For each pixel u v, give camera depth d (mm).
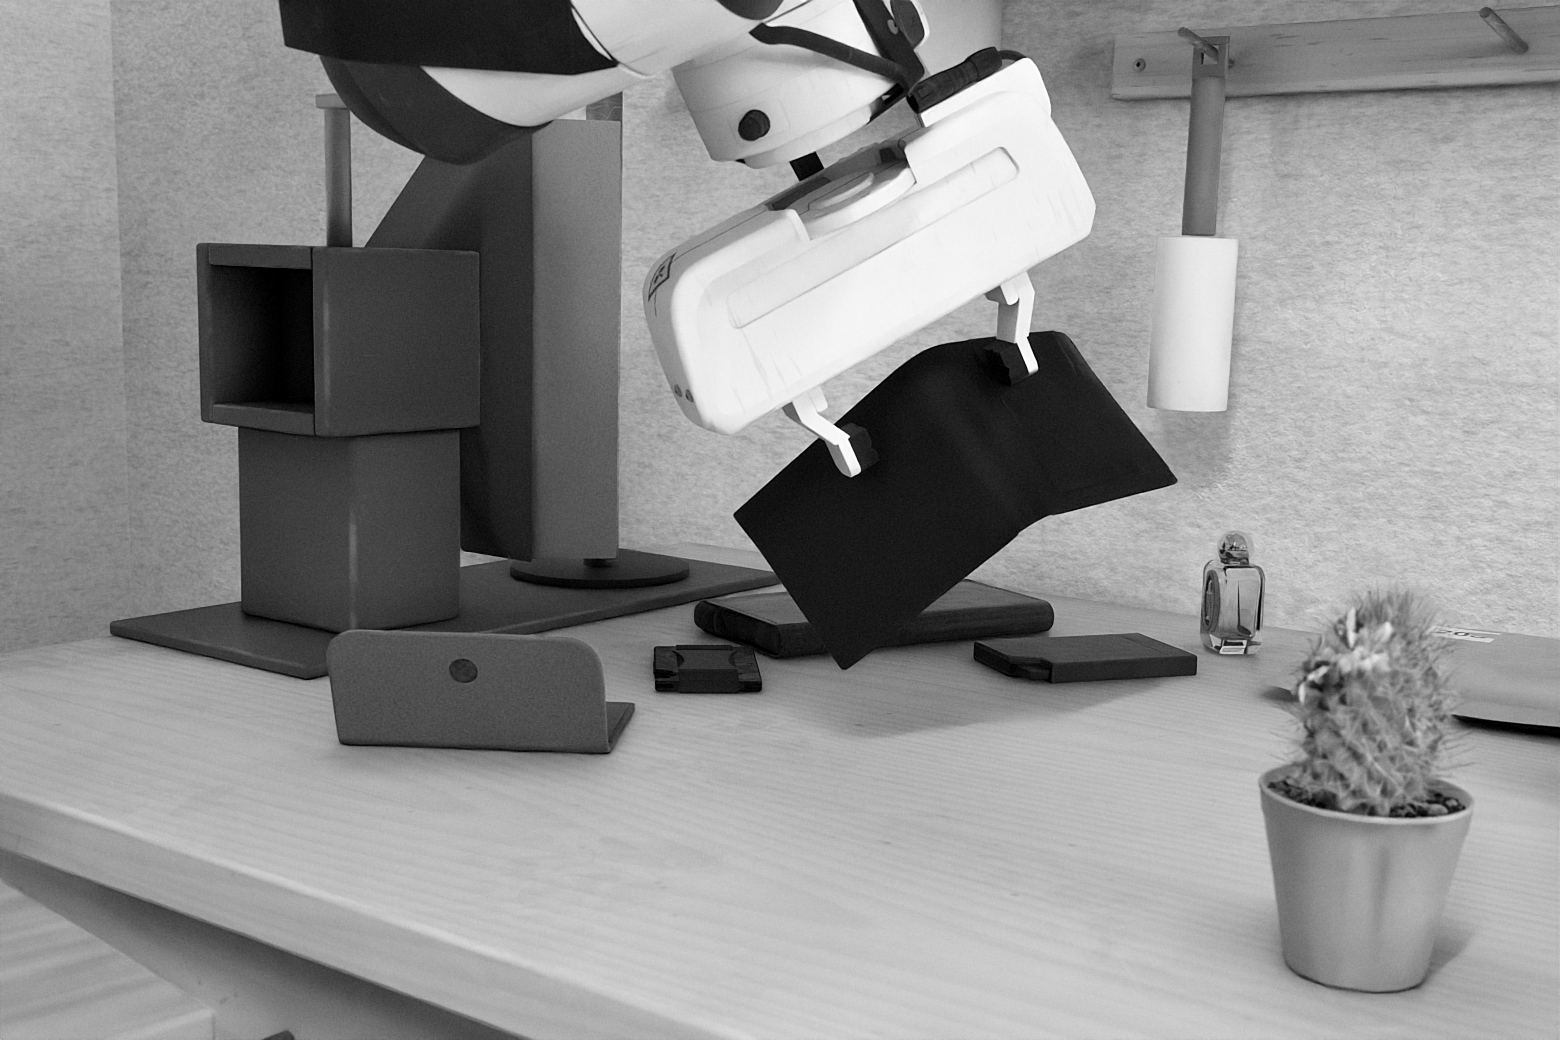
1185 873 697
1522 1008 581
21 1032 467
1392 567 1142
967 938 624
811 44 707
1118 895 670
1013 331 833
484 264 1082
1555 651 977
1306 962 595
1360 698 565
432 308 1043
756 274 774
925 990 579
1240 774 833
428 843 708
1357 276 1136
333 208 1047
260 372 1075
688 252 779
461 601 1146
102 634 1914
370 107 684
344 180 1046
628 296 1487
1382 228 1125
